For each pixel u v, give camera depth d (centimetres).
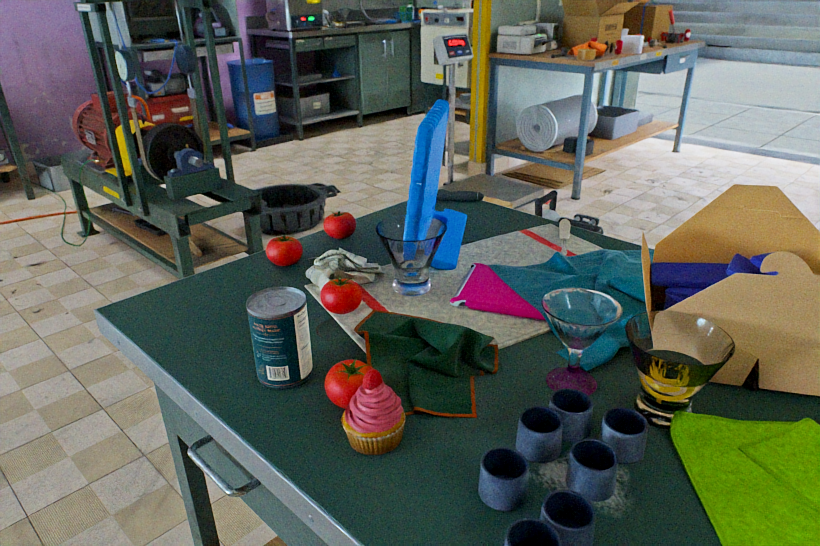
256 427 64.2
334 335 80.6
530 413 61.3
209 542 112.4
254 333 67.5
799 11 396.8
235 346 78.4
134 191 257.9
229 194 252.8
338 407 67.0
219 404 67.8
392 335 75.0
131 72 231.1
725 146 476.1
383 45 539.2
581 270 96.2
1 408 193.7
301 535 67.1
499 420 64.8
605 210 350.0
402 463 59.2
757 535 50.8
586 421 61.0
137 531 149.8
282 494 59.2
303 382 70.9
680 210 348.5
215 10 433.8
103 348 224.6
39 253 304.0
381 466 58.9
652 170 420.2
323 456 60.2
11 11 391.2
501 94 397.4
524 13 389.0
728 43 431.7
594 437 62.2
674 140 459.1
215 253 265.7
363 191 386.3
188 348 78.1
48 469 169.2
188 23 253.1
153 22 444.0
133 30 435.9
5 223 341.3
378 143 497.8
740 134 511.1
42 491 161.9
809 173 409.7
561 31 424.9
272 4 478.3
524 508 54.0
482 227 114.6
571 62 337.8
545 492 55.7
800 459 58.4
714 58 439.4
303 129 547.3
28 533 149.6
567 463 58.9
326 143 499.9
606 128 409.9
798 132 515.0
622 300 85.0
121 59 231.0
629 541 50.7
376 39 531.5
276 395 69.1
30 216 352.3
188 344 79.0
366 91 541.1
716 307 64.1
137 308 87.9
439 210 123.3
